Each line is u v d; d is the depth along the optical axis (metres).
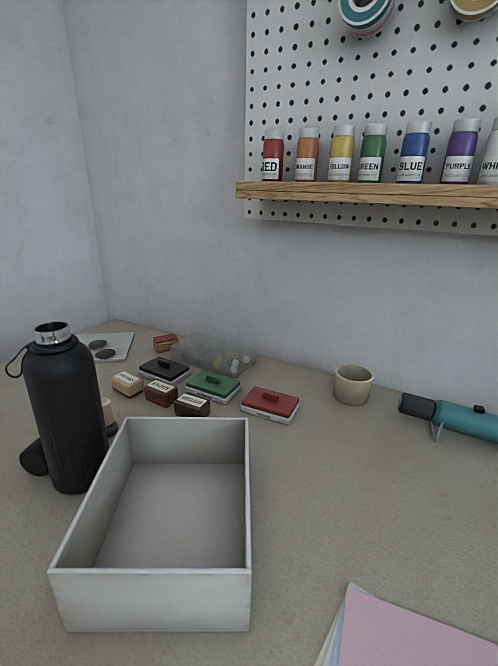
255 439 0.539
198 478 0.460
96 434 0.423
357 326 0.690
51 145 0.797
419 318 0.631
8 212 0.746
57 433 0.394
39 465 0.451
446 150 0.466
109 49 0.741
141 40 0.701
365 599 0.329
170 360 0.729
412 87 0.496
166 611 0.293
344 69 0.526
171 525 0.396
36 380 0.367
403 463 0.498
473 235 0.551
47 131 0.783
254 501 0.433
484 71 0.455
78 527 0.317
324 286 0.694
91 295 0.974
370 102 0.525
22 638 0.299
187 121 0.713
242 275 0.775
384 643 0.298
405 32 0.479
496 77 0.452
